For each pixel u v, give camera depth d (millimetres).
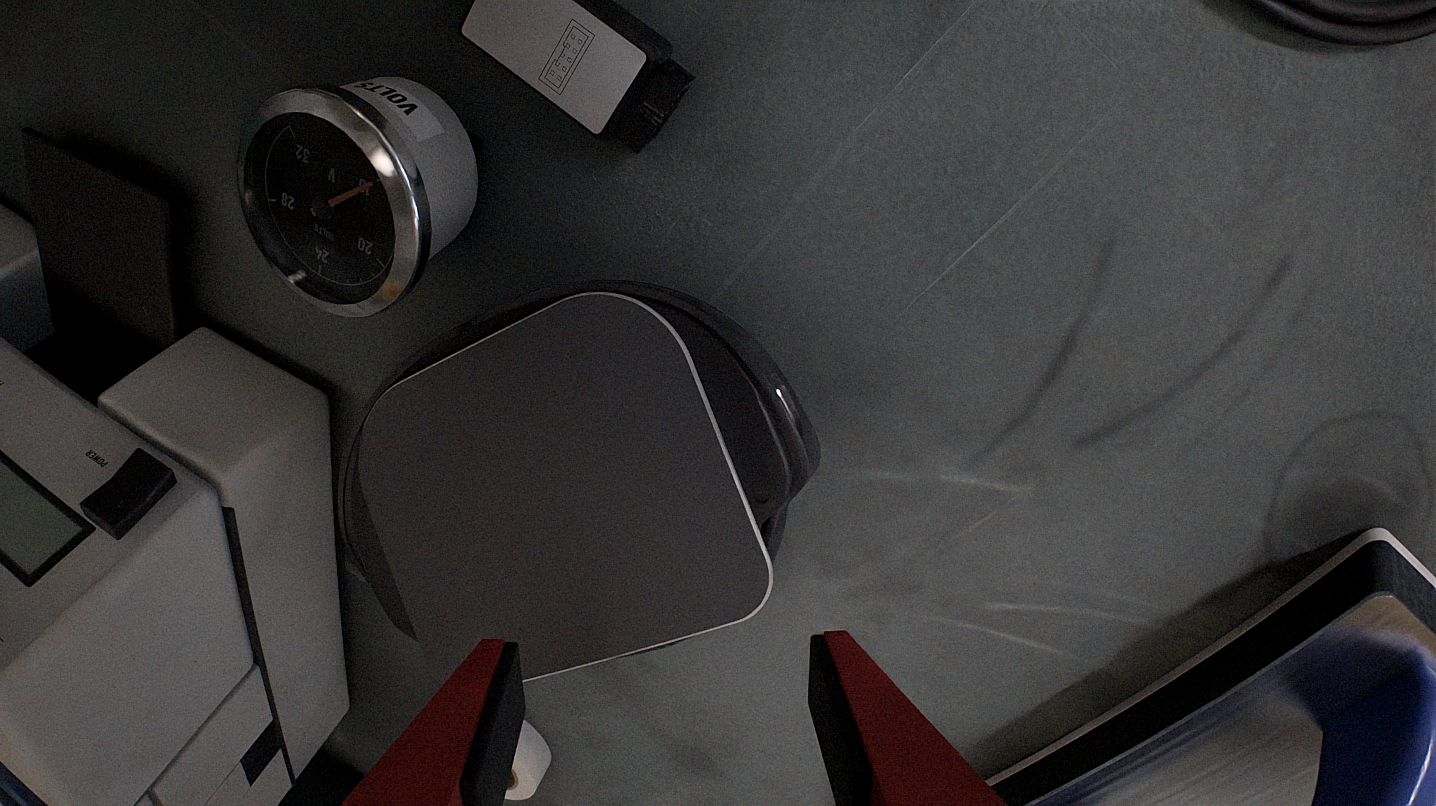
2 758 190
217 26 213
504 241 220
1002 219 176
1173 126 154
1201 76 148
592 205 206
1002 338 190
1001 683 246
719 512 180
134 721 204
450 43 195
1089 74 155
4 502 184
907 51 165
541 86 181
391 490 207
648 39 171
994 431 203
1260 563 197
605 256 212
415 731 90
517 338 194
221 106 227
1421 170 139
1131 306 176
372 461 209
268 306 263
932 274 188
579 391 190
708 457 180
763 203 192
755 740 299
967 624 238
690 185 196
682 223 201
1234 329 170
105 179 233
